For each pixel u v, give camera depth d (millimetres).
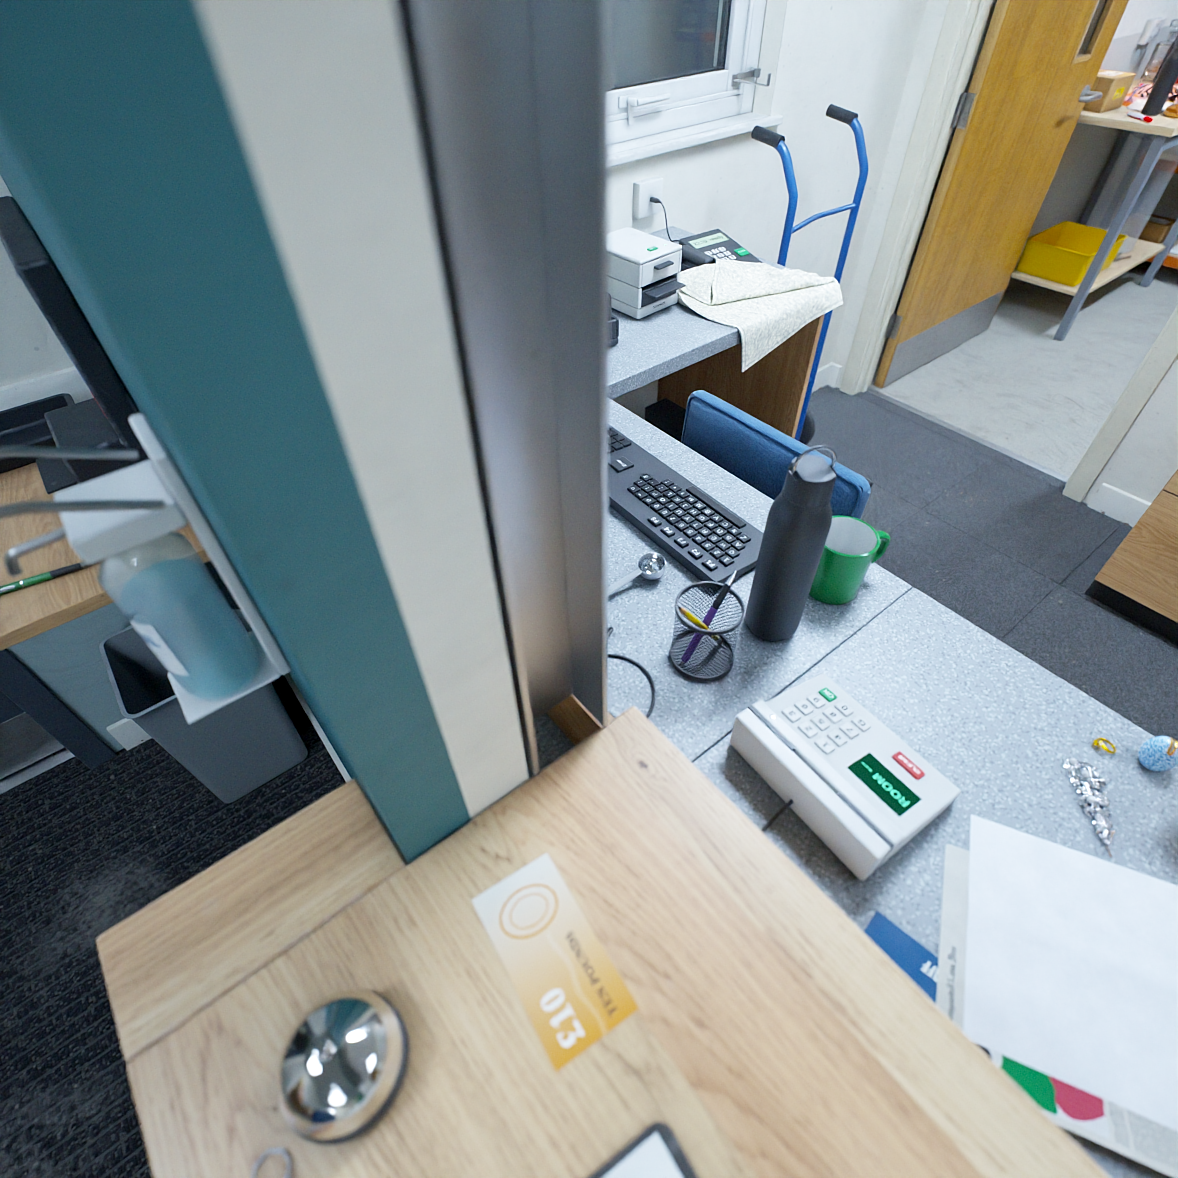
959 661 835
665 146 1772
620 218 1846
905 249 2566
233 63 201
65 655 1560
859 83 2129
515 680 501
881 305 2700
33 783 1737
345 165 235
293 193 230
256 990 483
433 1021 467
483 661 455
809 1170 408
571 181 314
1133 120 2732
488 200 321
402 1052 444
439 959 494
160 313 225
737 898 520
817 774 672
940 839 679
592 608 522
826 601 902
